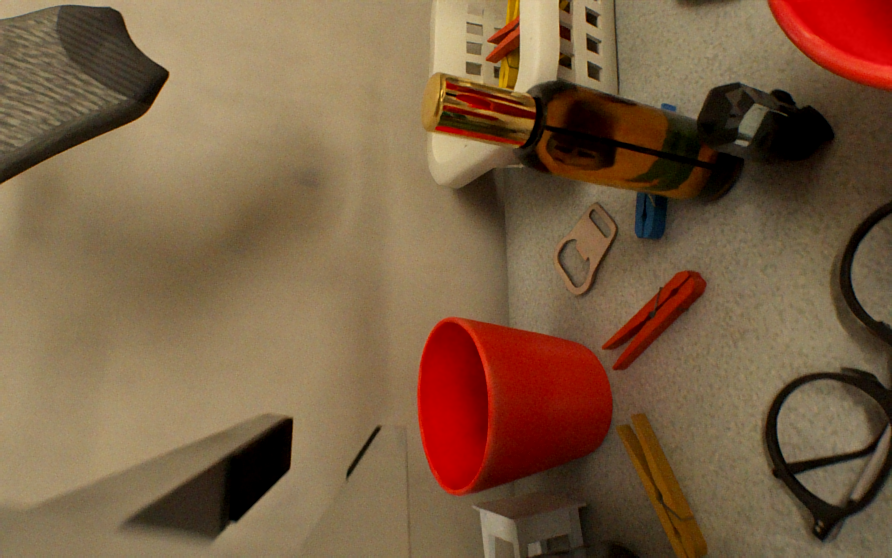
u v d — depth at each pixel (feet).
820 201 0.596
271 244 1.146
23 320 0.925
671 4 0.844
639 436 0.818
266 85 1.212
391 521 0.242
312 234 1.189
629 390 0.889
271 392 1.085
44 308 0.943
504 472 0.808
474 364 1.091
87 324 0.968
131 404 0.973
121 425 0.959
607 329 0.956
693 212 0.782
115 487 0.251
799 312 0.613
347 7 1.345
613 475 0.910
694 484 0.742
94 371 0.958
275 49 1.239
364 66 1.331
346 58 1.314
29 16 0.662
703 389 0.742
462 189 1.380
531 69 0.779
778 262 0.644
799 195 0.621
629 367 0.894
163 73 0.742
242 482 0.329
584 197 1.050
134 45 0.730
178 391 1.012
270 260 1.138
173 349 1.023
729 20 0.732
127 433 0.961
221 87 1.166
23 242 0.948
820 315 0.588
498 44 1.167
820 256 0.592
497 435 0.765
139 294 1.017
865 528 0.518
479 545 1.206
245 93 1.187
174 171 1.090
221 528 0.314
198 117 1.132
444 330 0.999
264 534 1.024
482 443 1.045
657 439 0.818
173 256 1.057
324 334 1.155
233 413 1.046
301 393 1.110
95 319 0.976
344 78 1.300
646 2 0.902
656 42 0.875
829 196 0.586
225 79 1.174
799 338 0.610
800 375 0.605
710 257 0.747
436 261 1.306
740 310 0.693
